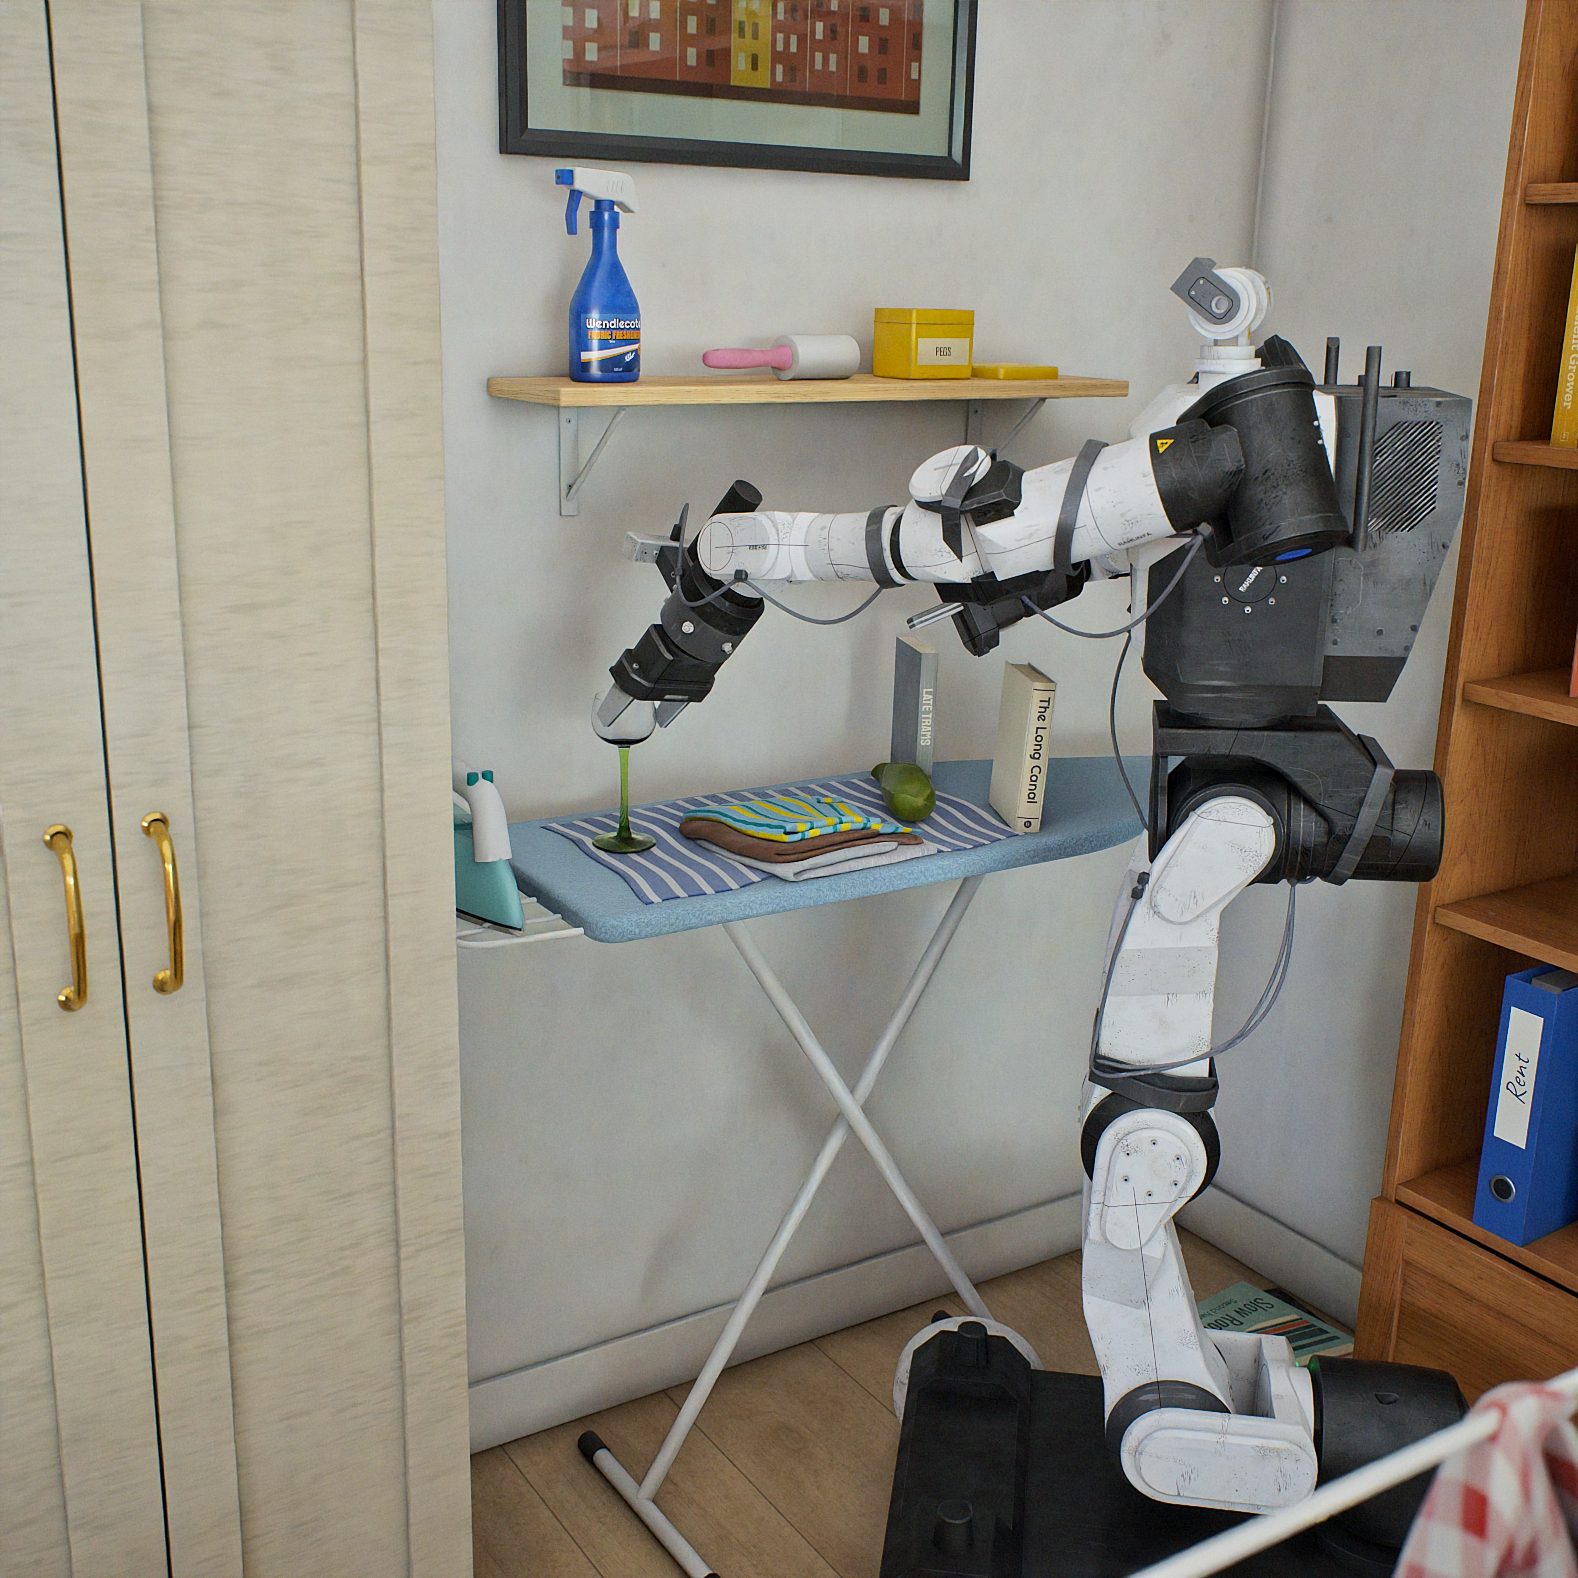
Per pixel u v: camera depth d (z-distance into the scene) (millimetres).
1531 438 2050
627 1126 2422
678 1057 2440
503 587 2141
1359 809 1783
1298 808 1805
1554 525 2109
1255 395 1521
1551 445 1979
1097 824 2175
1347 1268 2726
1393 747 2549
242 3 1297
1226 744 1786
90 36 1243
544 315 2088
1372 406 1614
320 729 1457
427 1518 1686
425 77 1371
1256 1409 2102
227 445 1365
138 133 1274
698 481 2247
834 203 2256
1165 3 2456
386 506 1434
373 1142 1571
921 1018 2657
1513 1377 2125
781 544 1763
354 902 1509
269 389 1372
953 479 1632
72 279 1274
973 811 2211
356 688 1465
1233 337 1758
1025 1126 2828
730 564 1801
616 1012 2369
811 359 2139
